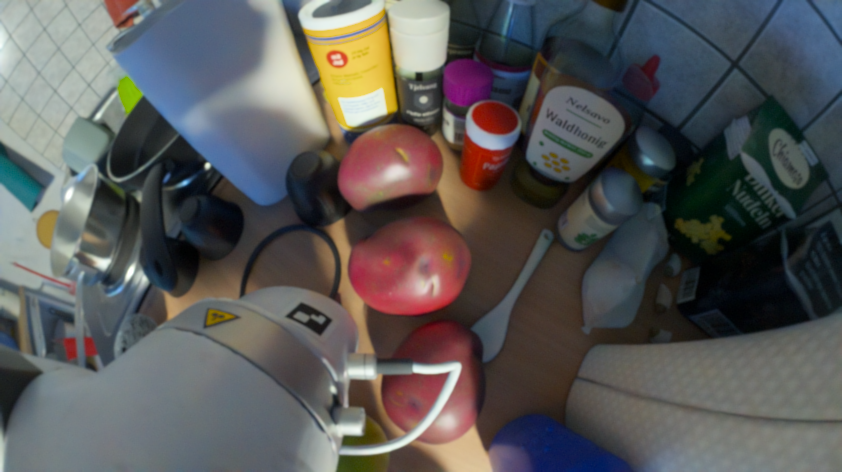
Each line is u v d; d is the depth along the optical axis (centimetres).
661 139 17.5
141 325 16.8
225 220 22.3
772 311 11.5
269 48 15.0
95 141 21.7
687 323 21.3
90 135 20.6
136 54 7.0
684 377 9.2
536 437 13.6
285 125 21.0
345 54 17.3
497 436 17.1
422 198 23.0
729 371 6.6
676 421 7.9
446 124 24.9
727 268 16.3
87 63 28.9
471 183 25.8
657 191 25.1
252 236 24.5
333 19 14.4
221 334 5.6
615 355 16.5
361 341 21.3
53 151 28.6
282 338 7.1
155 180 17.9
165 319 20.6
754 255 13.3
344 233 24.8
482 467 17.3
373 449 9.1
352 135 26.5
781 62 7.2
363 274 17.6
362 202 21.4
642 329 21.4
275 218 25.2
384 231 18.3
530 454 12.1
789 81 7.4
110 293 20.2
